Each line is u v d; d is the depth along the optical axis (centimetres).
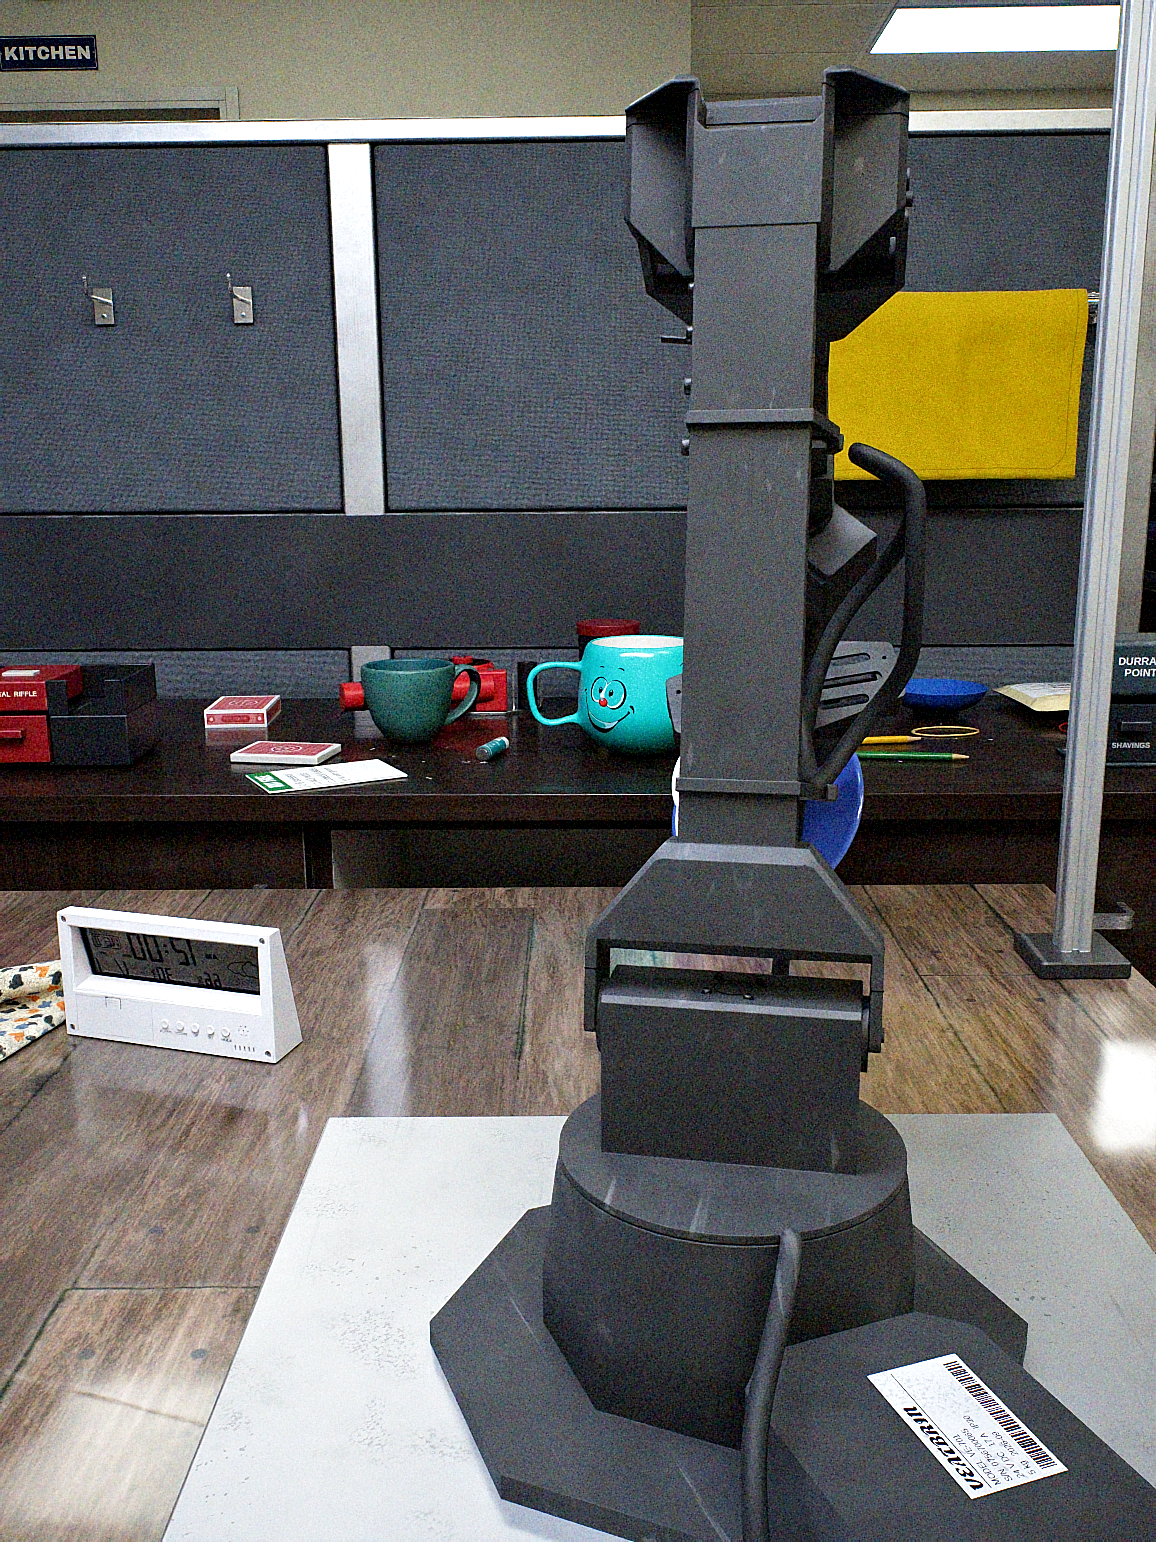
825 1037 45.5
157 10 378.8
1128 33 79.1
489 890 109.7
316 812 117.9
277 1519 42.4
